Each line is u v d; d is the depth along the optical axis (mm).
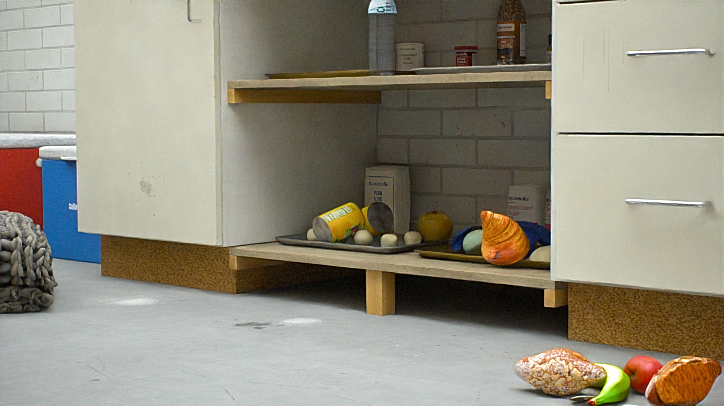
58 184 3700
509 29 2910
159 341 2364
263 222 3027
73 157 3634
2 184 3855
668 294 2215
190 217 2973
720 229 2069
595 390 1929
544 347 2284
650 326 2242
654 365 1888
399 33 3277
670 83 2115
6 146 3861
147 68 3049
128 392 1931
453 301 2846
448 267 2540
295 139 3100
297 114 3101
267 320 2598
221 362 2162
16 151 3887
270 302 2845
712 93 2065
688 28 2087
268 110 3023
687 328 2194
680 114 2106
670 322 2215
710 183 2077
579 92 2236
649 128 2146
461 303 2816
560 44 2257
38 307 2710
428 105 3226
